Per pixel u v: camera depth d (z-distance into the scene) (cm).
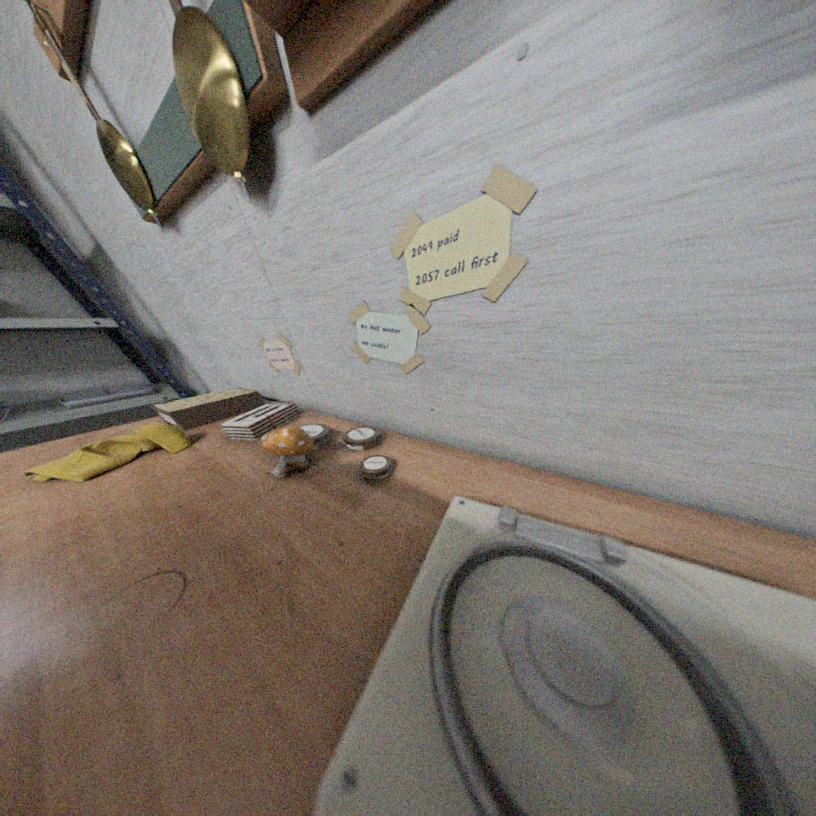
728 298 15.5
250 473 32.6
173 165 31.3
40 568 20.1
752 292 14.9
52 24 28.9
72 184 54.5
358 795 6.8
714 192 13.6
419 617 10.8
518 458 33.0
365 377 40.1
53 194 63.6
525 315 22.2
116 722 11.9
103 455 34.9
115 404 76.2
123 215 50.6
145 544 22.0
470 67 15.5
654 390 20.4
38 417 65.4
